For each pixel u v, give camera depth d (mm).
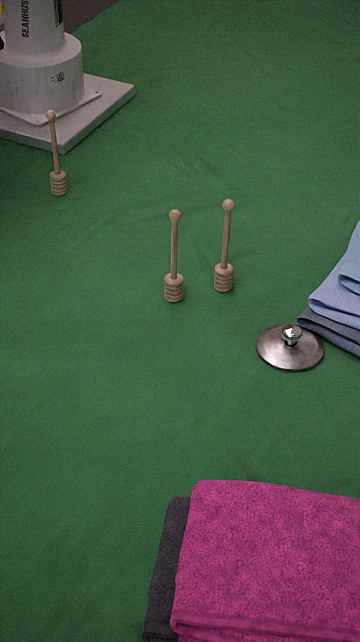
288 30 1447
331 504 661
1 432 765
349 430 770
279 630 589
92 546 676
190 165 1114
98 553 671
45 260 957
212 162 1120
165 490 718
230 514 656
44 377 818
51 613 632
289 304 903
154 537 683
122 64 1342
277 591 612
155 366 830
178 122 1201
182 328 873
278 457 746
